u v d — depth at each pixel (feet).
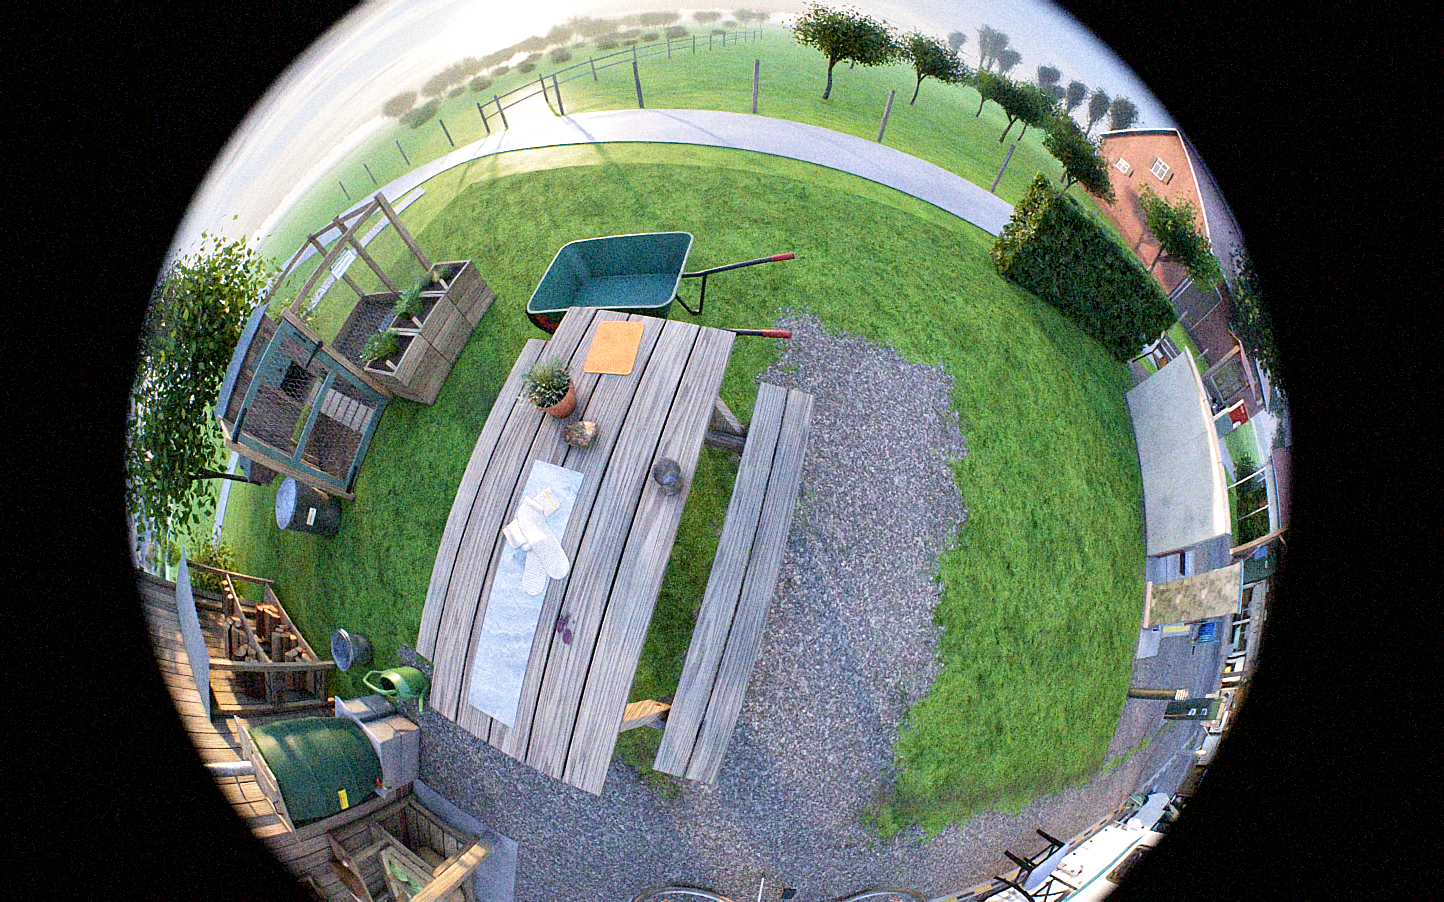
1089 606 5.003
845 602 5.486
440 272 6.278
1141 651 4.161
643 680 5.142
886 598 5.475
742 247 8.006
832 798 4.320
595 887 3.493
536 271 7.963
